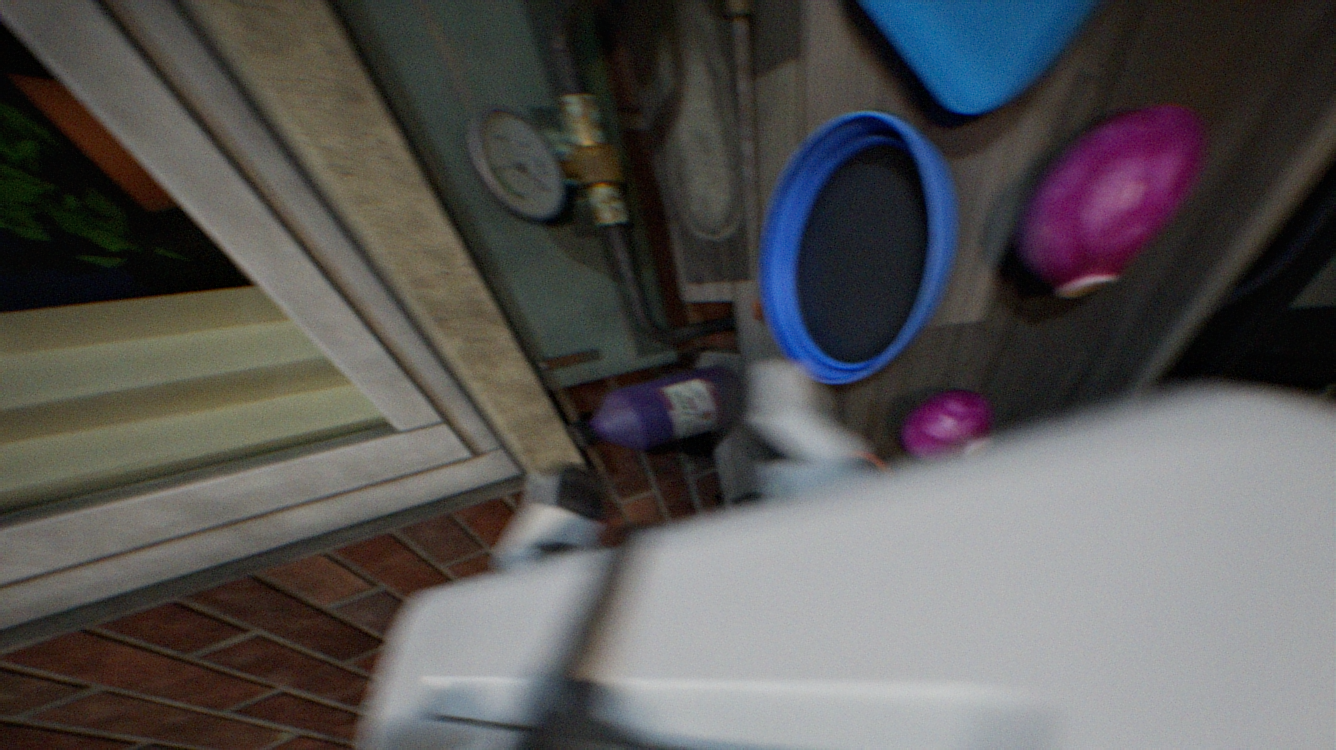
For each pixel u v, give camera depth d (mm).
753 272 377
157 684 467
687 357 561
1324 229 426
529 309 415
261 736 585
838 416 441
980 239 261
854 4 231
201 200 307
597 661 75
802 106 283
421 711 111
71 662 412
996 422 330
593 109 312
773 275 360
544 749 60
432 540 534
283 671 540
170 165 291
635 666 69
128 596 434
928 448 334
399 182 307
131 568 427
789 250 343
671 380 484
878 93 249
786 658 53
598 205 356
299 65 256
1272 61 163
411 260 337
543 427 485
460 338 387
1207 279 210
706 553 64
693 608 64
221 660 489
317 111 269
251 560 470
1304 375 655
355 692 623
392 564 525
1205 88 176
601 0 323
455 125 314
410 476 514
